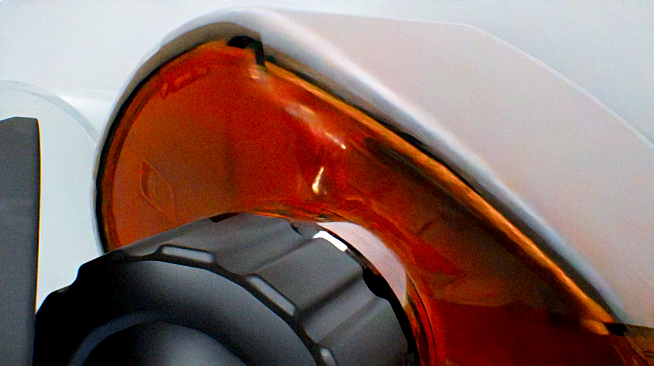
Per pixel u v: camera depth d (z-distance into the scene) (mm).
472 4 283
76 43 325
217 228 89
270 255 87
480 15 282
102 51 322
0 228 74
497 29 281
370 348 85
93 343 84
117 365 83
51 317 85
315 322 81
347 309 87
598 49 273
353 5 294
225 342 80
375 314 89
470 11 283
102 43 322
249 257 85
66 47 326
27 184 77
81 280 84
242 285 80
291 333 78
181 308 81
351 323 85
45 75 330
